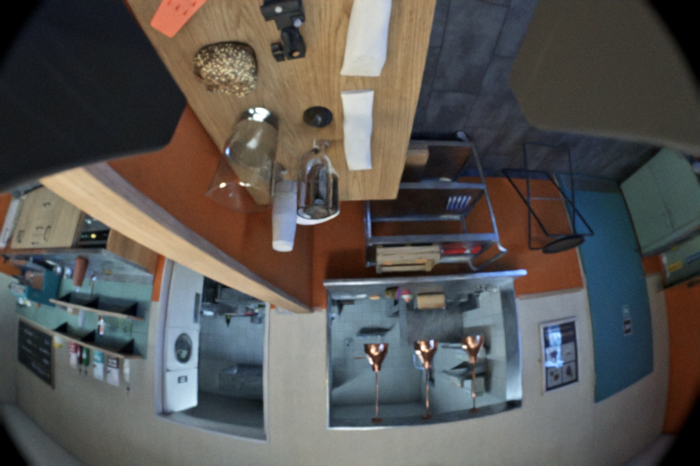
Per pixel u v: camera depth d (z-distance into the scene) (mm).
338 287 1757
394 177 708
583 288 1694
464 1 842
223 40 321
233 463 1416
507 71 1177
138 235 409
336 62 381
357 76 408
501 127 1618
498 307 2158
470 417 1457
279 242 658
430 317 3081
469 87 1334
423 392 4759
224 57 325
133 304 1807
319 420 1534
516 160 1955
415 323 3069
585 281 1682
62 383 1573
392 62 379
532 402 1442
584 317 1611
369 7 272
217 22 289
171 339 1880
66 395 1529
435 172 1944
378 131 541
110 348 1670
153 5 231
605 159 1734
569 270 1760
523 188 2044
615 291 1594
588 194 1934
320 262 1920
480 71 1214
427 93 1413
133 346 1726
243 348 5472
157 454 1407
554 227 1900
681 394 888
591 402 1346
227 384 4340
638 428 1097
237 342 5524
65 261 1672
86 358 1555
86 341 1638
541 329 1609
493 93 1349
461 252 1595
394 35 330
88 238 1505
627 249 1708
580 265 1752
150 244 455
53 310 1856
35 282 1708
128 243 1651
